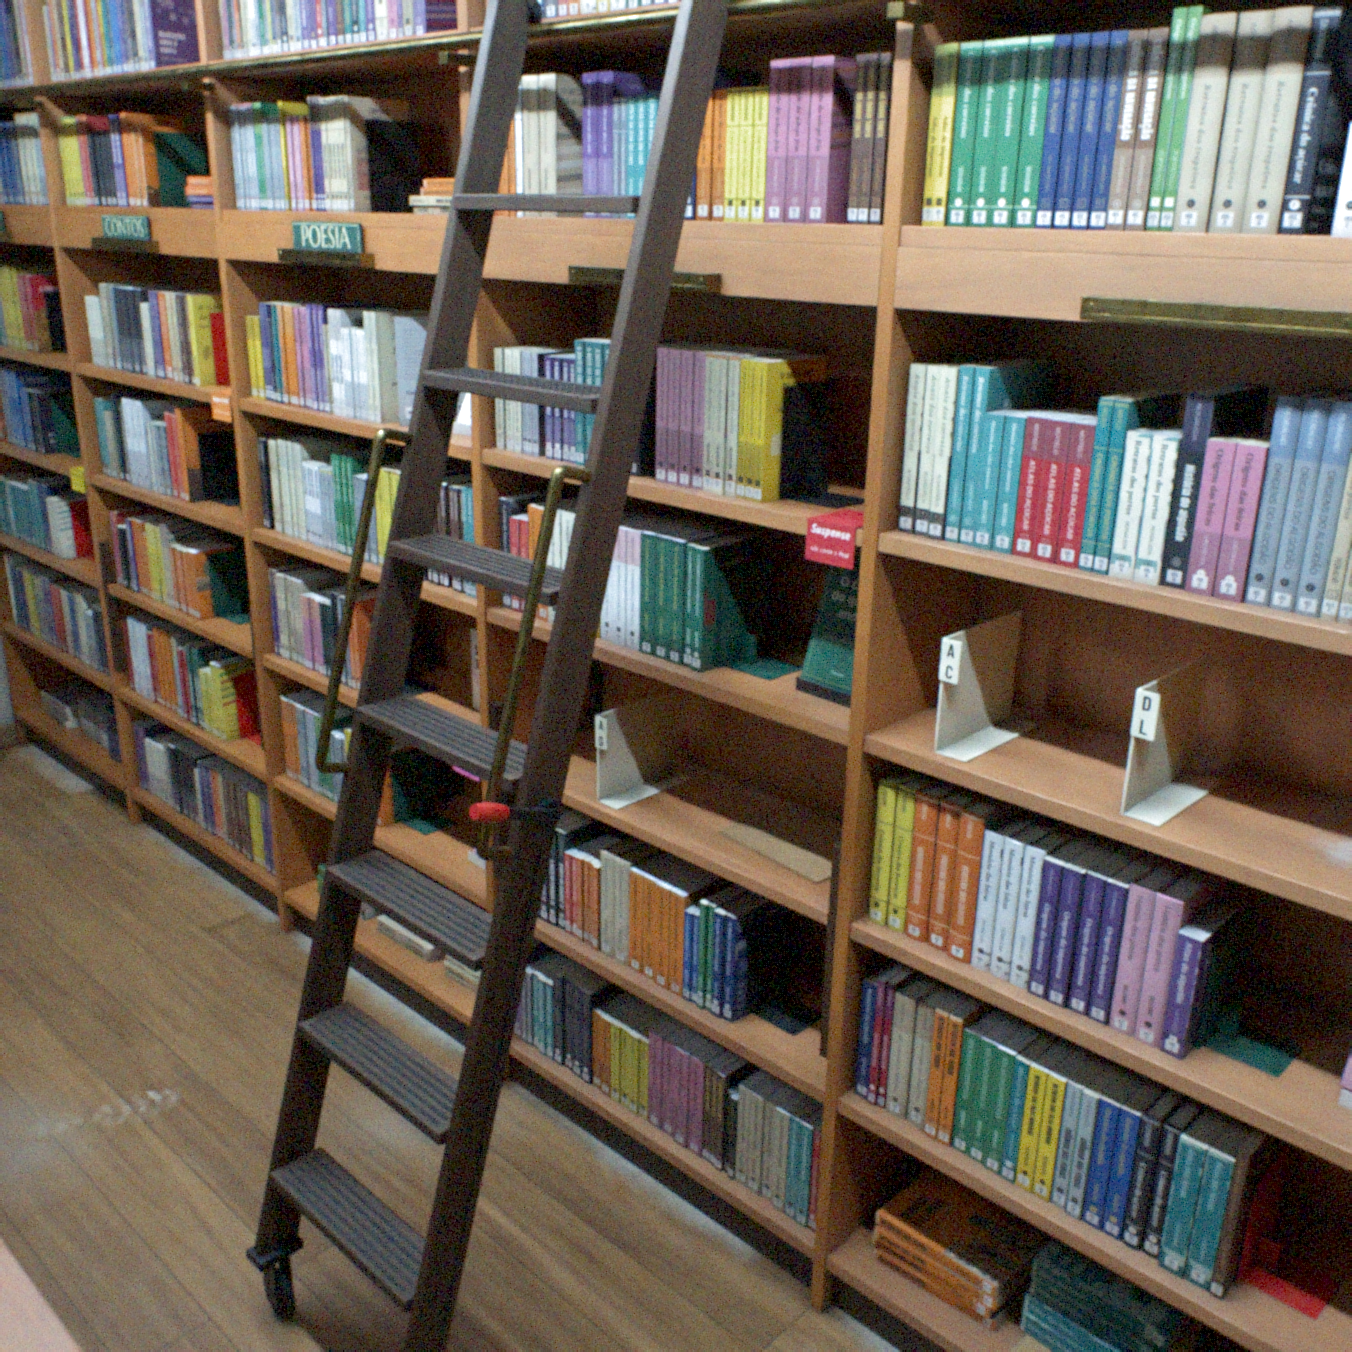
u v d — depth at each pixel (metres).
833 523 1.842
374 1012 3.059
